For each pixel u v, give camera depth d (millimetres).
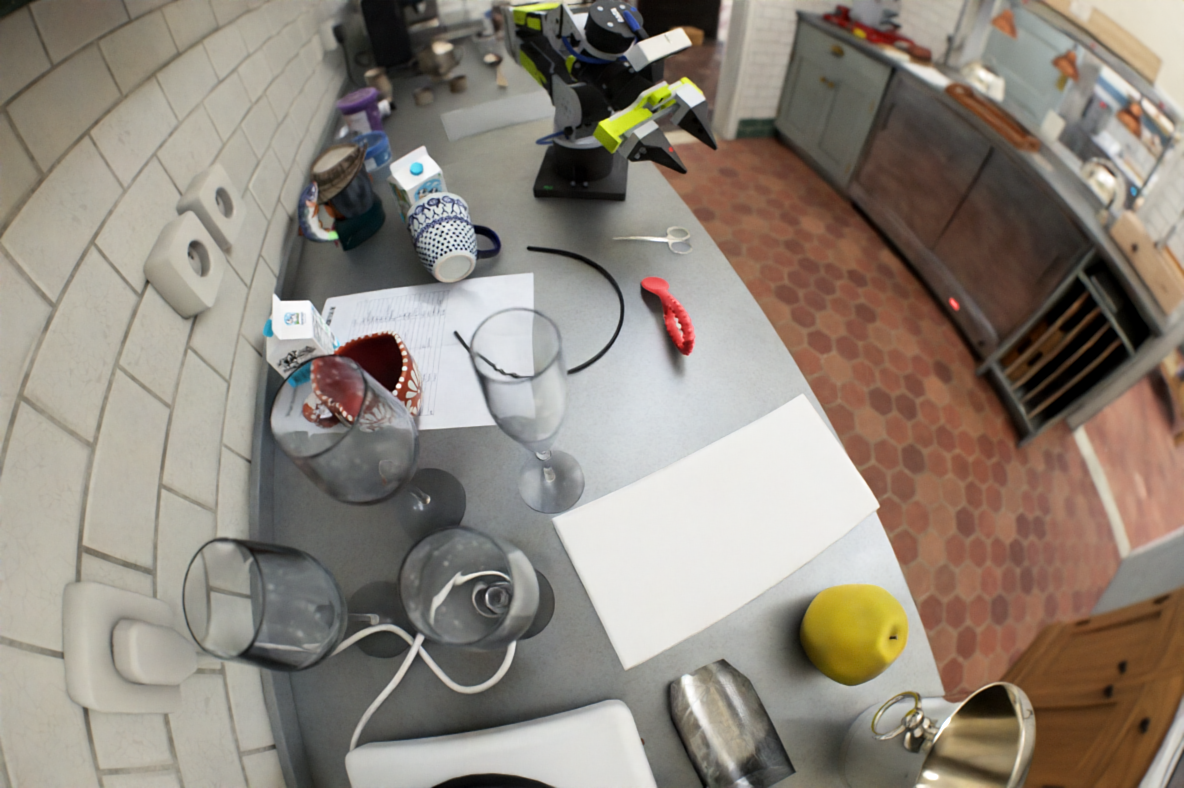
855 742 233
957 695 180
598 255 555
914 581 1065
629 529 373
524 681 309
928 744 152
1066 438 1235
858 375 1477
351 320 517
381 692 300
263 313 486
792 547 354
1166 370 1119
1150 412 1202
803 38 1740
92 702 87
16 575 83
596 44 396
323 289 552
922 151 1407
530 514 386
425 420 439
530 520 383
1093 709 315
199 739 168
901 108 1411
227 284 406
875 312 1638
